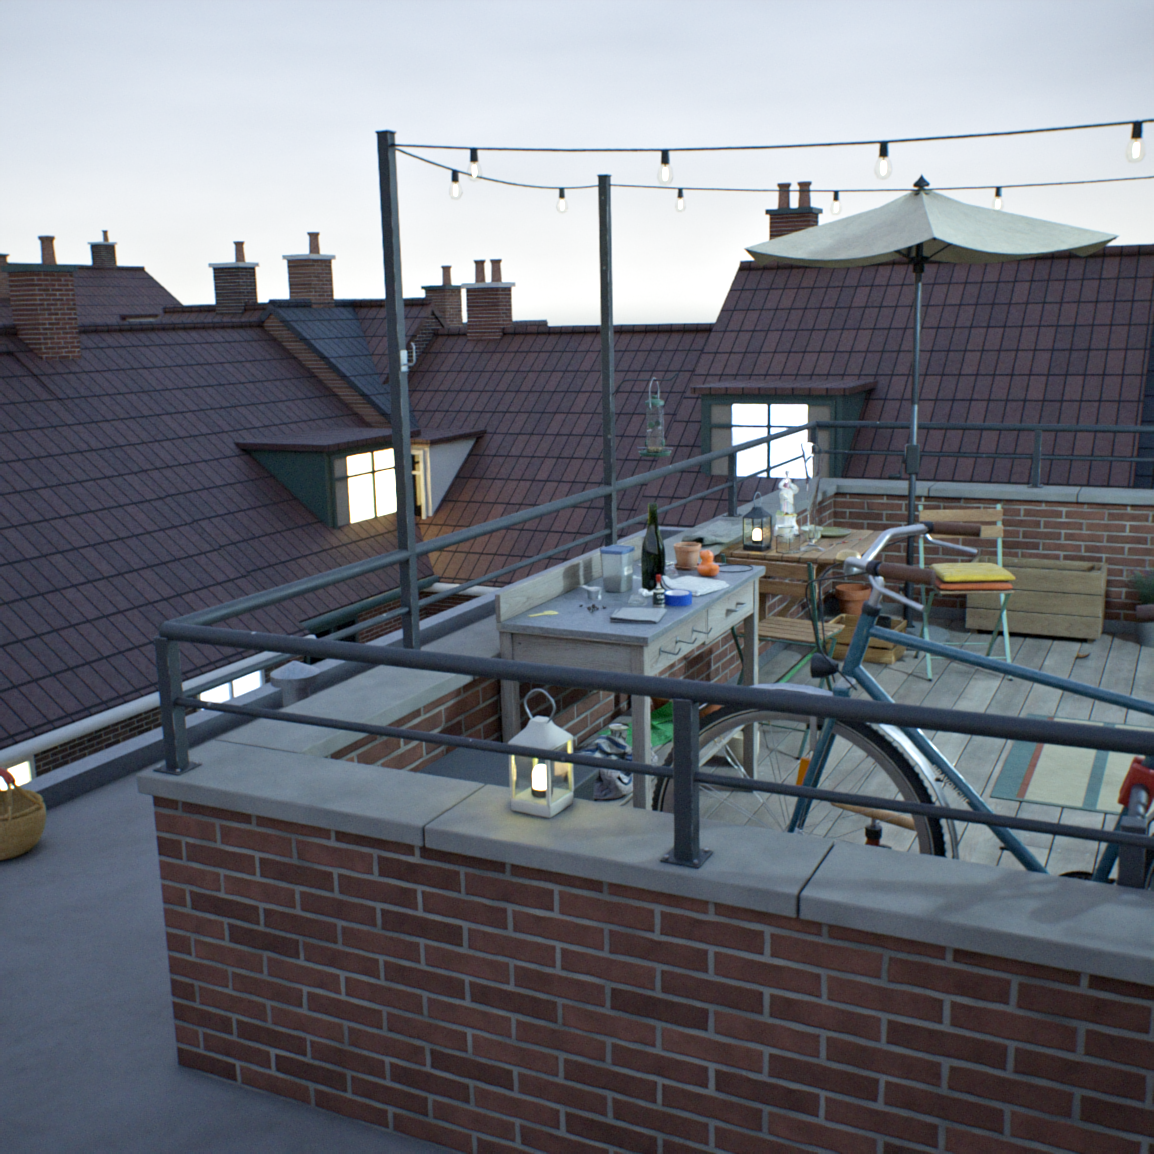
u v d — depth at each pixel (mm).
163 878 3097
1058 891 2314
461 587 4180
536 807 2712
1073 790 4852
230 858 2984
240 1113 3011
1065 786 4894
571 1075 2667
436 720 3781
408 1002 2827
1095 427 7138
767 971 2415
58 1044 3318
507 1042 2725
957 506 7403
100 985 3609
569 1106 2685
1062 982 2169
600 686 2485
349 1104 2968
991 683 6257
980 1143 2291
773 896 2351
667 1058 2553
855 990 2342
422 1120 2876
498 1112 2774
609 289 5018
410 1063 2859
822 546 5918
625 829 2638
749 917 2410
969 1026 2258
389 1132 2927
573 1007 2631
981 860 4275
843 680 2828
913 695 6095
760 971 2422
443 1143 2862
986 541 7368
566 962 2617
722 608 4452
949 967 2253
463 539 4150
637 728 3887
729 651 6157
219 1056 3132
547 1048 2681
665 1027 2541
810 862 2460
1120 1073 2155
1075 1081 2192
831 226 6425
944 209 6331
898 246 5886
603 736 4393
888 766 2798
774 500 7084
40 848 4564
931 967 2268
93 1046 3305
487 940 2696
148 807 4926
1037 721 2139
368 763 3479
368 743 3472
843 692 2771
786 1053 2431
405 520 3850
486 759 3513
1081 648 6843
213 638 2907
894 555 7621
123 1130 2958
